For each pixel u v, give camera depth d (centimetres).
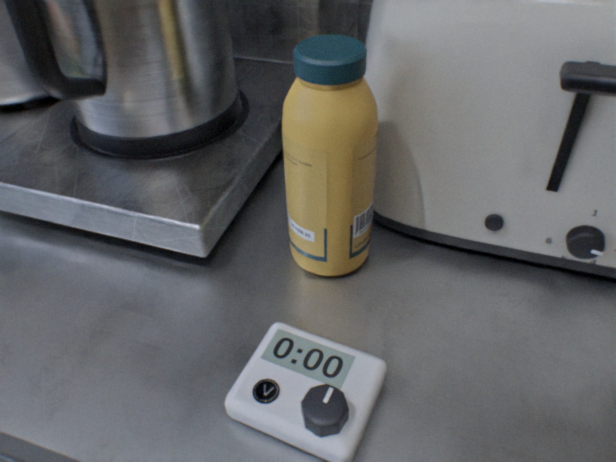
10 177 42.4
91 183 41.5
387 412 30.7
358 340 34.7
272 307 37.1
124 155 44.5
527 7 29.7
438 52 32.4
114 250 42.0
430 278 38.8
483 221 38.1
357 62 29.8
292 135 32.3
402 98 35.3
